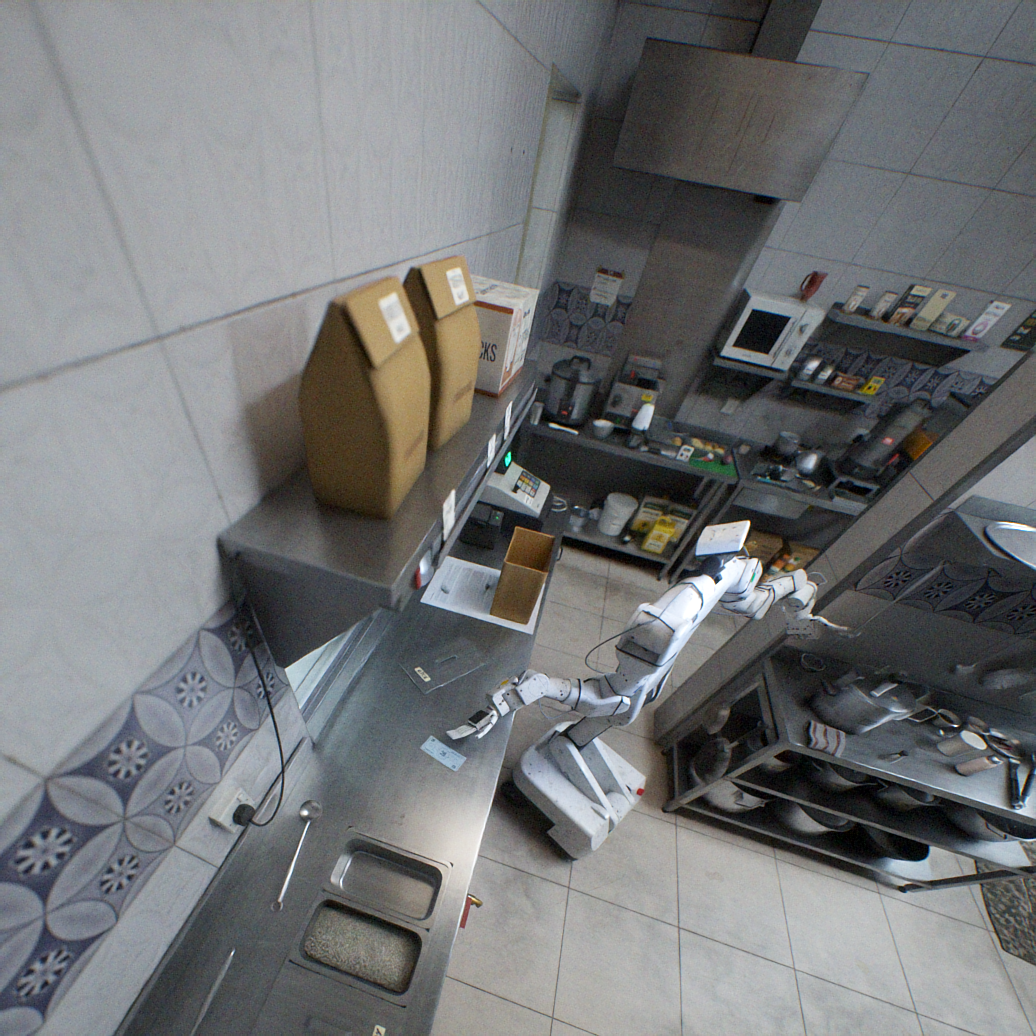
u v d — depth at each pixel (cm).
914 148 194.8
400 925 94.1
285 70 44.7
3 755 39.8
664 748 241.5
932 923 202.3
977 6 167.3
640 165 194.1
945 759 150.2
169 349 42.5
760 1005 173.3
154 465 45.0
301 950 90.9
